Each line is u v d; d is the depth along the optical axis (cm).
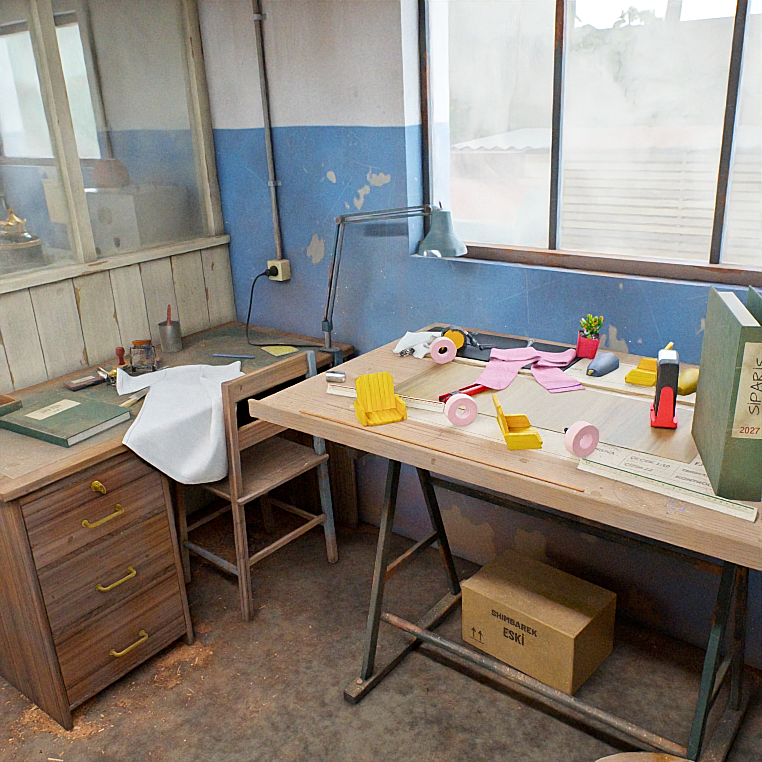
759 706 205.4
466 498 267.4
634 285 206.4
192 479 220.5
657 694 211.2
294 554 284.8
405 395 184.0
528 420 161.9
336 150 255.7
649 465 144.8
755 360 121.9
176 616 232.3
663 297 202.5
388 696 215.1
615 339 214.6
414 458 154.8
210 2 270.4
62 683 204.2
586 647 212.1
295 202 274.6
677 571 225.0
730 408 125.5
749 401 124.5
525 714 206.6
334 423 167.2
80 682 208.7
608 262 214.5
